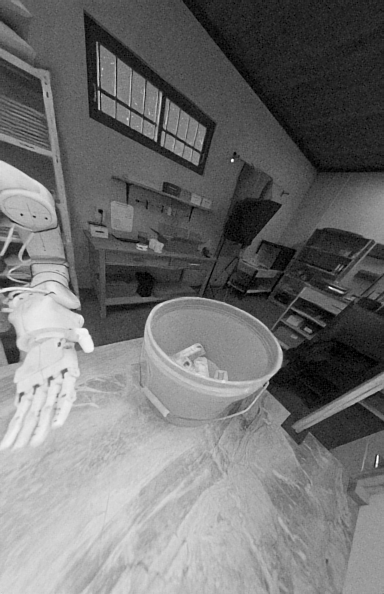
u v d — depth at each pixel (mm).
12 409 352
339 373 1163
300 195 2985
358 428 1343
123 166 1470
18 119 865
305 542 297
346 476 407
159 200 1799
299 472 388
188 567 246
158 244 1514
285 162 2363
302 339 1868
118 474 310
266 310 3069
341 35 1081
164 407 348
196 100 1453
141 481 310
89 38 1034
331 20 1026
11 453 298
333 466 419
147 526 268
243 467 369
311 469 400
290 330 2057
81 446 330
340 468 419
